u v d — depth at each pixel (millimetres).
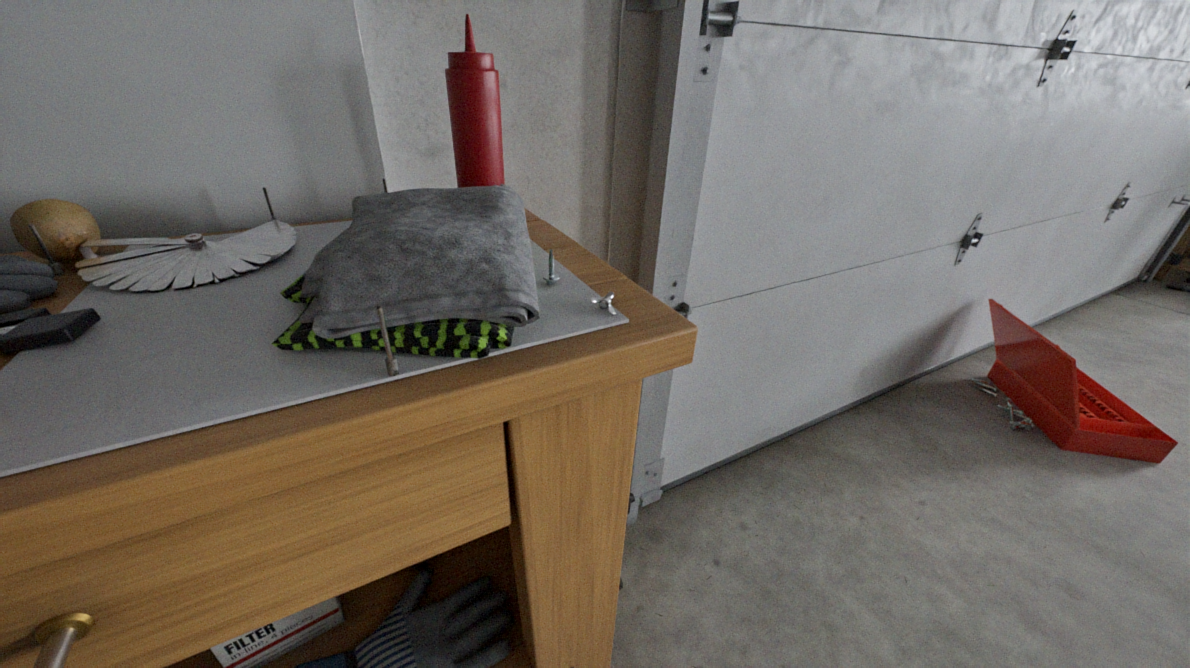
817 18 801
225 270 386
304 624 526
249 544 266
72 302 341
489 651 518
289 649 529
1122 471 1407
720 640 963
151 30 422
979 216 1420
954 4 945
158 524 216
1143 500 1311
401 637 528
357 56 502
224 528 254
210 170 487
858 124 974
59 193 442
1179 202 2322
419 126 637
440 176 679
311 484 267
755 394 1277
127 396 247
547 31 658
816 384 1420
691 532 1187
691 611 1013
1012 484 1352
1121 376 1864
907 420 1595
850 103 934
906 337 1575
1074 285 2205
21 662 235
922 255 1368
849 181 1047
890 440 1505
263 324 318
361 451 250
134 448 219
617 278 412
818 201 1028
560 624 476
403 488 300
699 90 755
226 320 322
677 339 331
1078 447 1467
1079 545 1179
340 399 254
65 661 226
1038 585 1083
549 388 294
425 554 338
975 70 1079
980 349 1979
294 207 538
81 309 331
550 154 743
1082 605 1044
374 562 318
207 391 252
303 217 547
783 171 933
